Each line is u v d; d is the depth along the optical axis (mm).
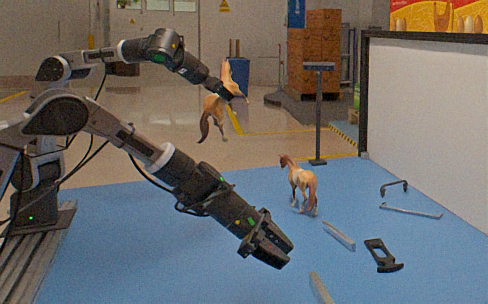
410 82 1659
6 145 645
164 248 1130
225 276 1014
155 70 12487
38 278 924
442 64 1469
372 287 992
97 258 1071
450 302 948
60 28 8377
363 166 1879
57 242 1083
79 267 1029
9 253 1020
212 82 1184
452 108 1422
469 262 1118
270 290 967
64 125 674
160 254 1100
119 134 744
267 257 873
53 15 8313
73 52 1103
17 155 658
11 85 8126
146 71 12140
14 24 8072
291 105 7190
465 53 1358
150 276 1003
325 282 1005
